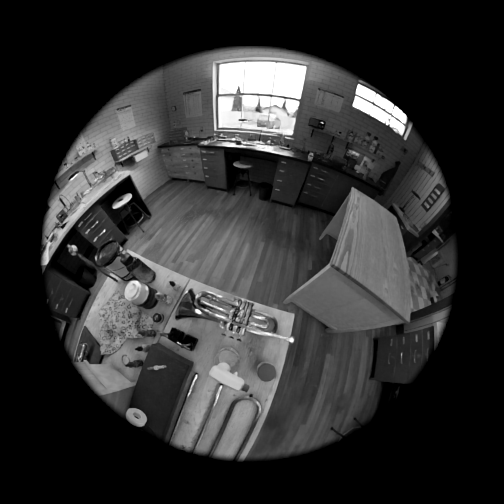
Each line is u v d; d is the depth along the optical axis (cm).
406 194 128.9
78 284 92.8
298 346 106.5
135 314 37.6
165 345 35.6
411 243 118.1
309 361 98.0
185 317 36.1
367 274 52.1
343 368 90.8
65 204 64.9
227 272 145.7
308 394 79.0
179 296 46.1
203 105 150.6
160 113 148.5
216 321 38.4
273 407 73.1
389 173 138.7
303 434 51.3
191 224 183.9
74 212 75.3
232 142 173.9
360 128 114.9
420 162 81.1
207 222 187.8
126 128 110.2
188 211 200.3
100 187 98.4
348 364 92.5
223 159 179.5
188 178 246.0
